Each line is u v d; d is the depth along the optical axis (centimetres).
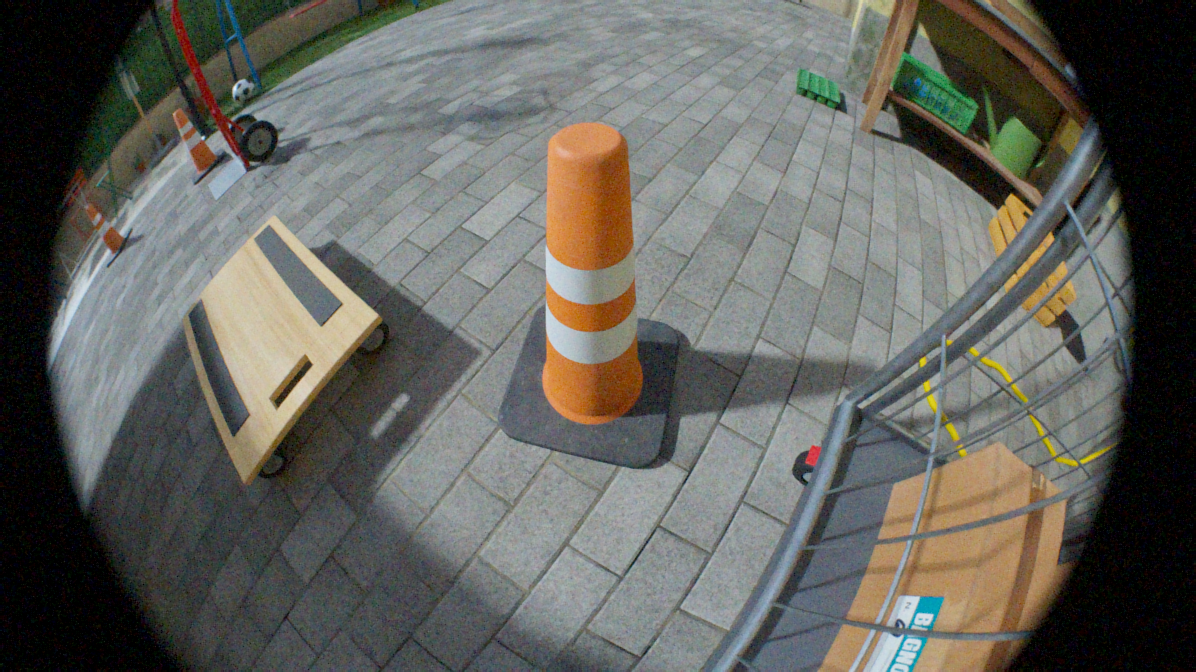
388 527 51.3
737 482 55.5
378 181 99.4
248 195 105.8
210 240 93.6
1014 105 77.1
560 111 116.2
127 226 122.0
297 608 40.4
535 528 52.5
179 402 59.7
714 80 134.7
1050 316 63.5
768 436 59.4
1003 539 15.9
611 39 164.3
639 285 76.4
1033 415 21.4
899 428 40.5
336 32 285.9
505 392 62.5
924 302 73.9
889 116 136.2
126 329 72.7
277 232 72.2
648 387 62.6
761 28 204.7
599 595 46.8
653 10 212.1
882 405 39.0
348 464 56.6
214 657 26.6
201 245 92.9
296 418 49.3
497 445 59.7
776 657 28.3
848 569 33.1
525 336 70.5
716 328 70.9
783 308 73.2
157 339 70.3
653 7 219.0
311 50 255.0
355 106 135.9
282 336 56.3
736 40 176.1
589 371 47.8
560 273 35.4
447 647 41.0
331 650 37.1
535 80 132.6
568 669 40.0
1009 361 63.0
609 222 30.0
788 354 67.6
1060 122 54.7
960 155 121.7
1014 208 74.0
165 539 39.1
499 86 131.0
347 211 92.8
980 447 52.4
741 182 95.1
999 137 83.6
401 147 109.2
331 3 304.7
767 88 134.4
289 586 42.4
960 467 26.1
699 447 59.0
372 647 39.1
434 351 68.9
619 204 29.3
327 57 213.4
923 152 119.3
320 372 52.6
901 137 124.0
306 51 259.6
